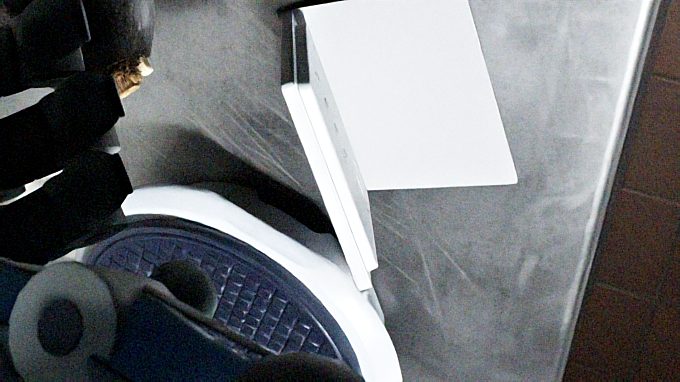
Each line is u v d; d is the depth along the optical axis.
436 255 0.517
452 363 0.557
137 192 0.542
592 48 0.409
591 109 0.425
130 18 0.459
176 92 0.545
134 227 0.539
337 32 0.464
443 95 0.456
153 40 0.532
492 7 0.422
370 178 0.504
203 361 0.196
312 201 0.540
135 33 0.464
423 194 0.498
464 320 0.533
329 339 0.509
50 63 0.333
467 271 0.513
